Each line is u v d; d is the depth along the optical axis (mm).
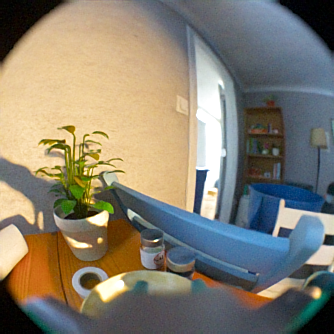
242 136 1506
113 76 299
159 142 481
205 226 119
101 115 306
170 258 132
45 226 203
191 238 156
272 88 1257
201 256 199
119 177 378
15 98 86
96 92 276
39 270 81
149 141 446
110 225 318
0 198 87
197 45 675
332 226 145
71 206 133
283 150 1248
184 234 163
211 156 3400
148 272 120
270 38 406
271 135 1322
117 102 333
